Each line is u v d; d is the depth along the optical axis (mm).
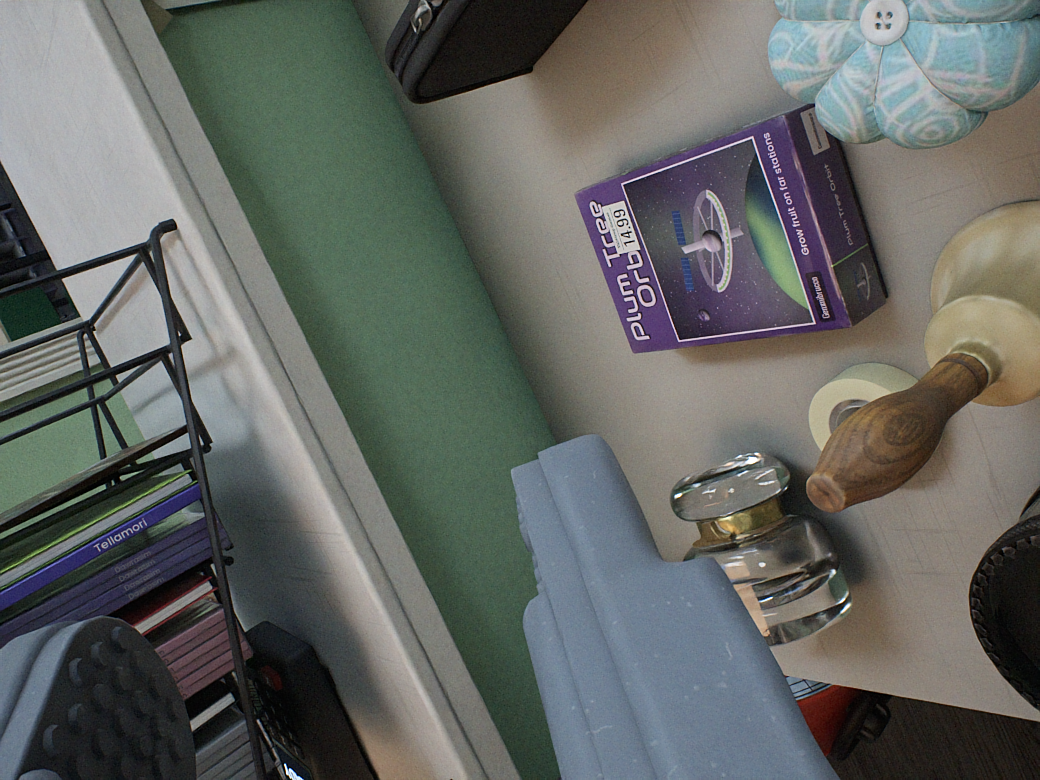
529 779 579
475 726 444
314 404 425
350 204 575
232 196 419
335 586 462
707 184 386
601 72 450
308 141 566
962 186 339
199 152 414
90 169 483
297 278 547
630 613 66
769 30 372
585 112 470
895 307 381
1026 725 1488
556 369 584
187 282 438
